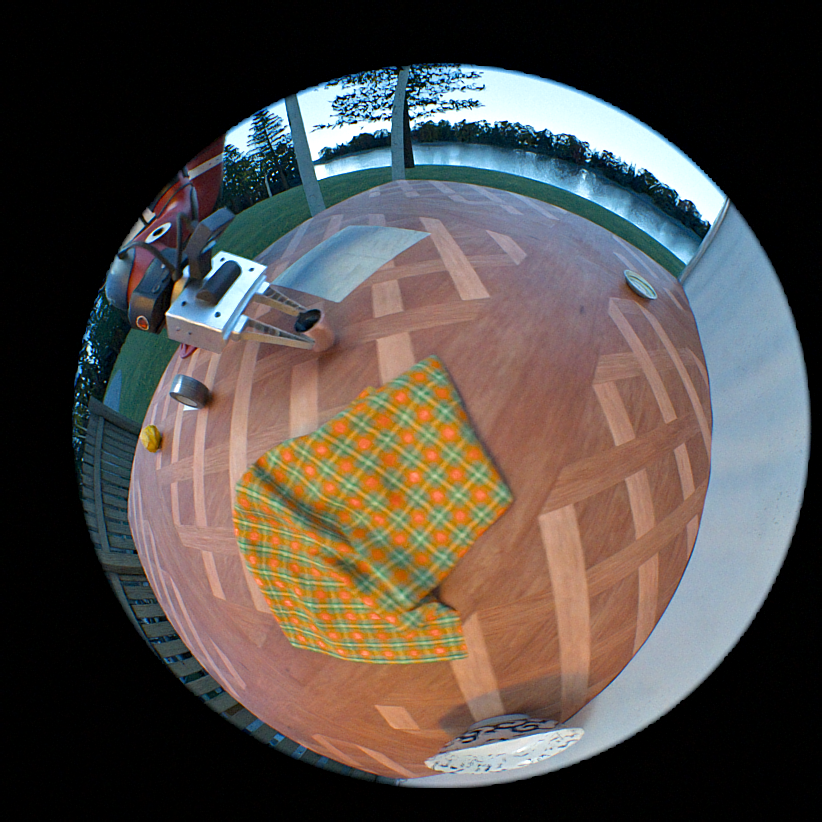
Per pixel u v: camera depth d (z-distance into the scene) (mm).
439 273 317
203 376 285
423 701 130
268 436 241
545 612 173
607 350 268
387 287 310
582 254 355
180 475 223
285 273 357
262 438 241
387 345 273
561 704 104
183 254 69
